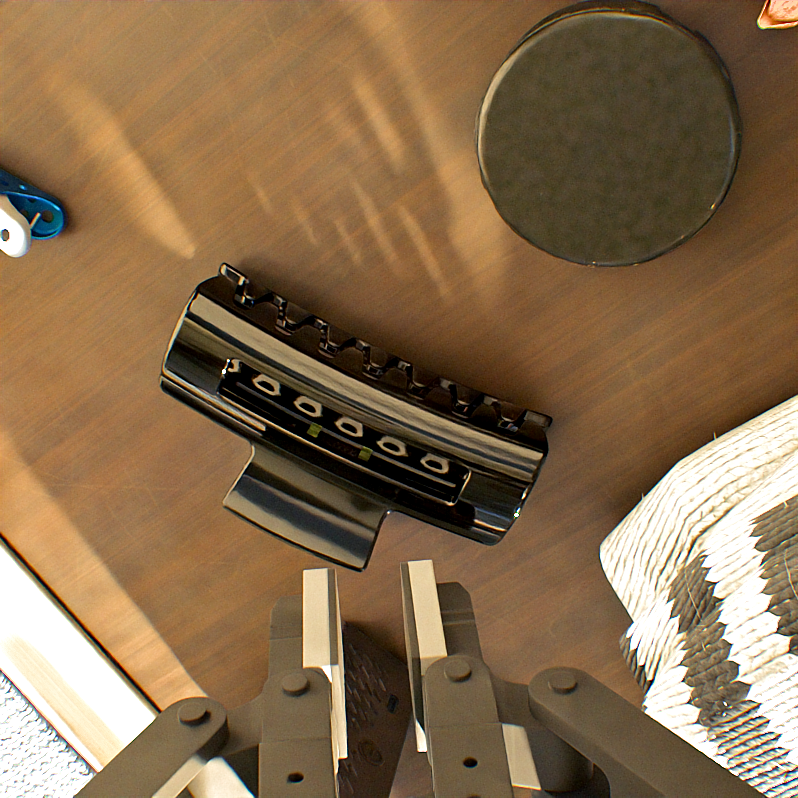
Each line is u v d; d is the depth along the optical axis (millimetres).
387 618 428
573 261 351
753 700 290
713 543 331
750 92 352
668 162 337
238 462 416
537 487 403
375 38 362
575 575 412
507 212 349
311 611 272
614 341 383
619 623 416
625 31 327
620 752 228
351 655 412
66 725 458
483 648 427
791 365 377
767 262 367
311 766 221
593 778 251
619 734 232
